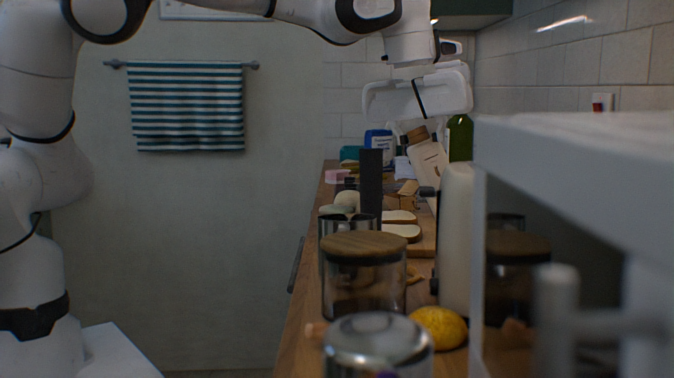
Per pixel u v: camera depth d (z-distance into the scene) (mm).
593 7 1318
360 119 2477
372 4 1001
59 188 1022
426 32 1048
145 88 2367
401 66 1067
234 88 2376
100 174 2507
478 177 522
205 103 2376
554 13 1549
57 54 924
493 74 2147
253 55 2439
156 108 2389
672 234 222
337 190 1714
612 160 268
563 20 1488
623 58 1180
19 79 912
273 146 2499
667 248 225
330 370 467
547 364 228
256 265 2579
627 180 254
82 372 1077
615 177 265
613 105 1213
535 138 370
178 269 2577
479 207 519
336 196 1475
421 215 1319
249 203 2536
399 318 512
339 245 752
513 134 416
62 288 1049
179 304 2601
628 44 1161
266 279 2590
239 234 2556
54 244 1035
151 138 2436
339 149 2496
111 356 1136
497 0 1911
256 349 2639
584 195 298
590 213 291
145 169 2507
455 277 744
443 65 1057
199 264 2575
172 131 2393
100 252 2560
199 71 2365
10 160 963
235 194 2529
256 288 2596
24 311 994
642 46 1110
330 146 2493
